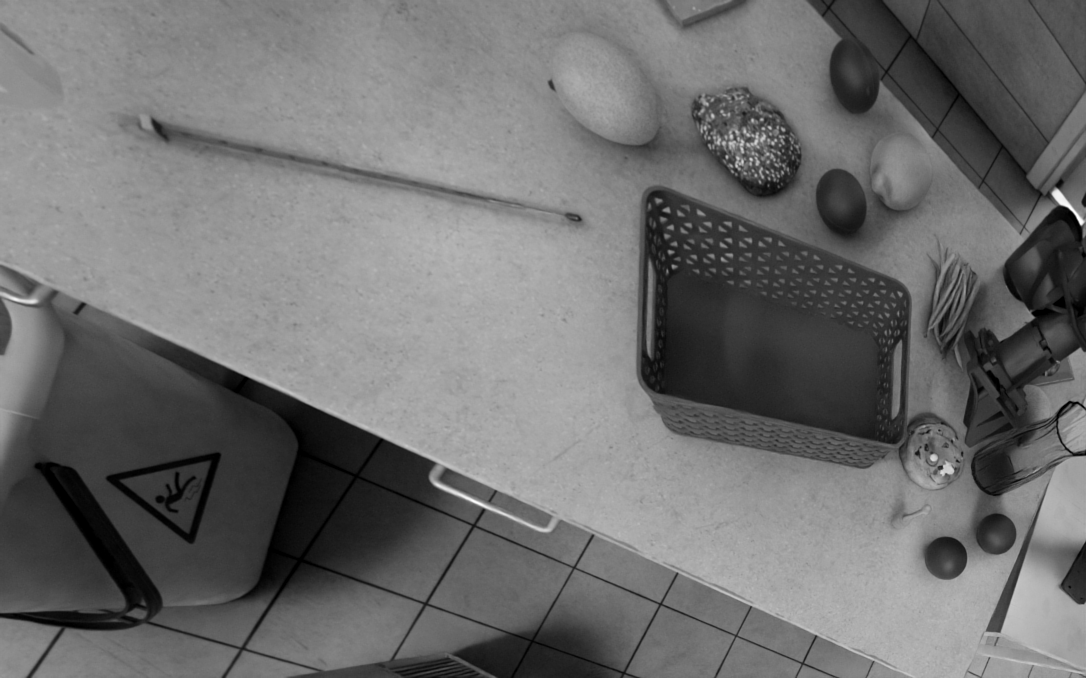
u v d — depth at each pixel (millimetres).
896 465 635
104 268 307
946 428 650
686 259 468
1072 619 922
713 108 470
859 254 587
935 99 1415
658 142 470
